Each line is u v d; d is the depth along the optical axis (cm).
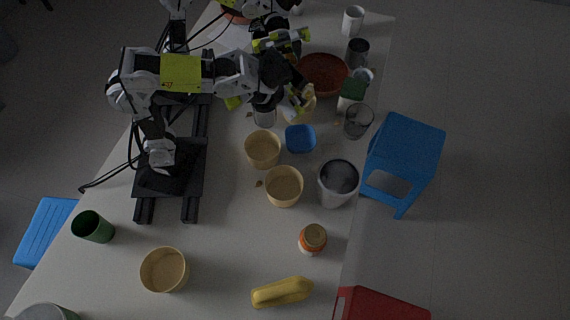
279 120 106.1
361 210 169.6
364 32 126.7
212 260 84.3
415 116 199.3
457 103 204.3
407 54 225.2
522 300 148.6
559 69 218.5
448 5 251.1
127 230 88.2
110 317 77.8
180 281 75.1
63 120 197.5
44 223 118.9
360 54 109.8
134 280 81.9
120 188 94.2
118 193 93.5
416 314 104.4
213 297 80.0
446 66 219.7
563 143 189.9
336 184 91.5
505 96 207.1
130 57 57.9
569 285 151.7
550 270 155.0
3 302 147.8
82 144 189.1
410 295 149.5
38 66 219.2
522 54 225.3
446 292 150.2
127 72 55.9
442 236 163.0
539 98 206.3
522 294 149.8
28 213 168.6
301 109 72.5
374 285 151.6
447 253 158.9
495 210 169.7
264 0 80.6
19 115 199.2
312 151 100.4
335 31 127.0
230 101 66.3
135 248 85.8
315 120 106.1
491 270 155.0
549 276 153.7
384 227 165.2
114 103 62.2
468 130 194.3
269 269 83.3
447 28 238.3
